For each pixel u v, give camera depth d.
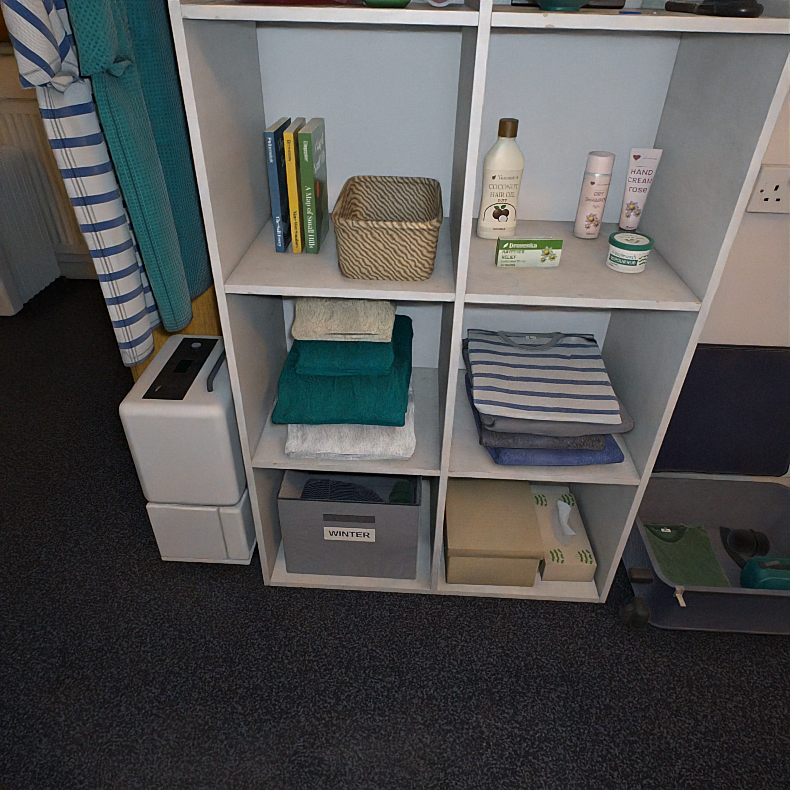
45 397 1.930
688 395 1.368
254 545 1.399
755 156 0.783
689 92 0.978
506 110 1.102
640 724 1.107
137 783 1.009
